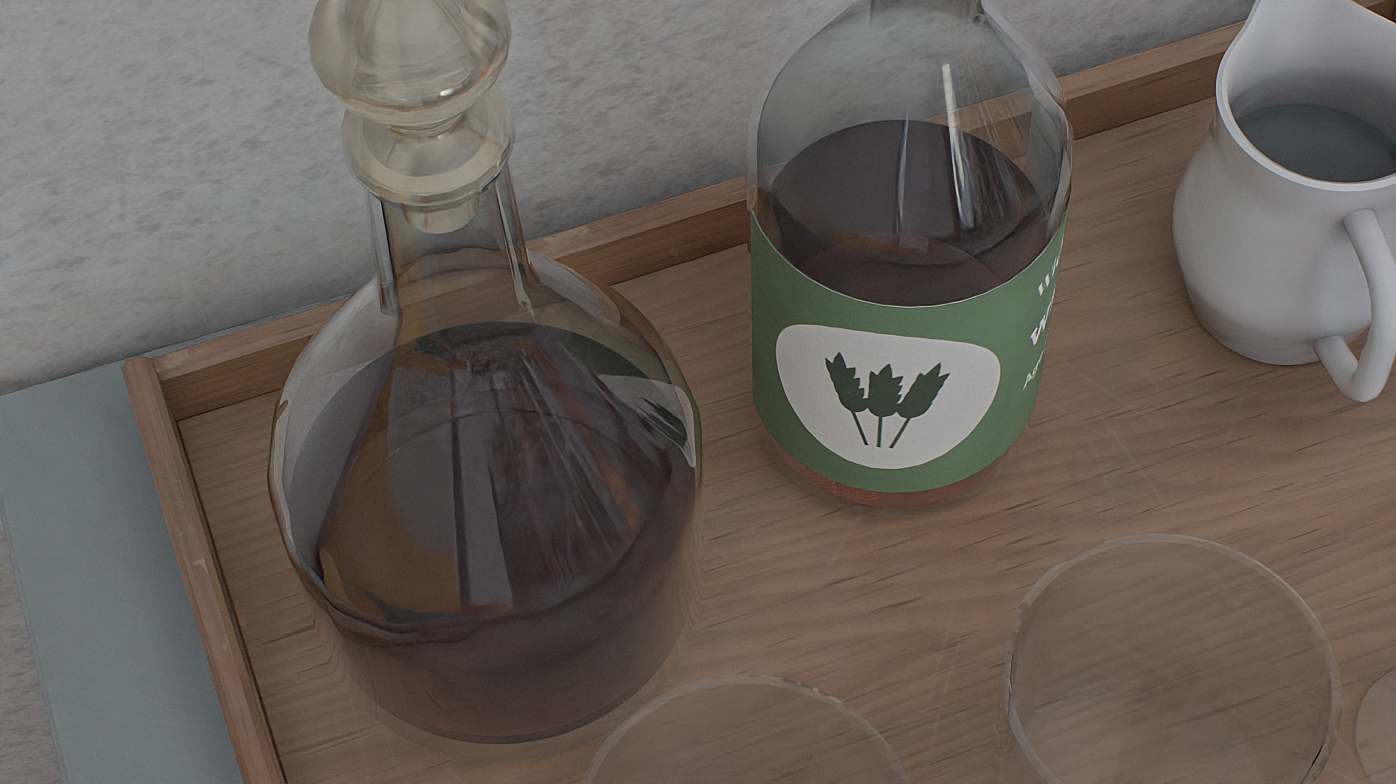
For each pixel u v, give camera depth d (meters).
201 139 0.742
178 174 0.751
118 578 0.754
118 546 0.759
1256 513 0.750
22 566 0.757
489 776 0.712
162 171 0.747
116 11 0.689
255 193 0.769
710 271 0.799
